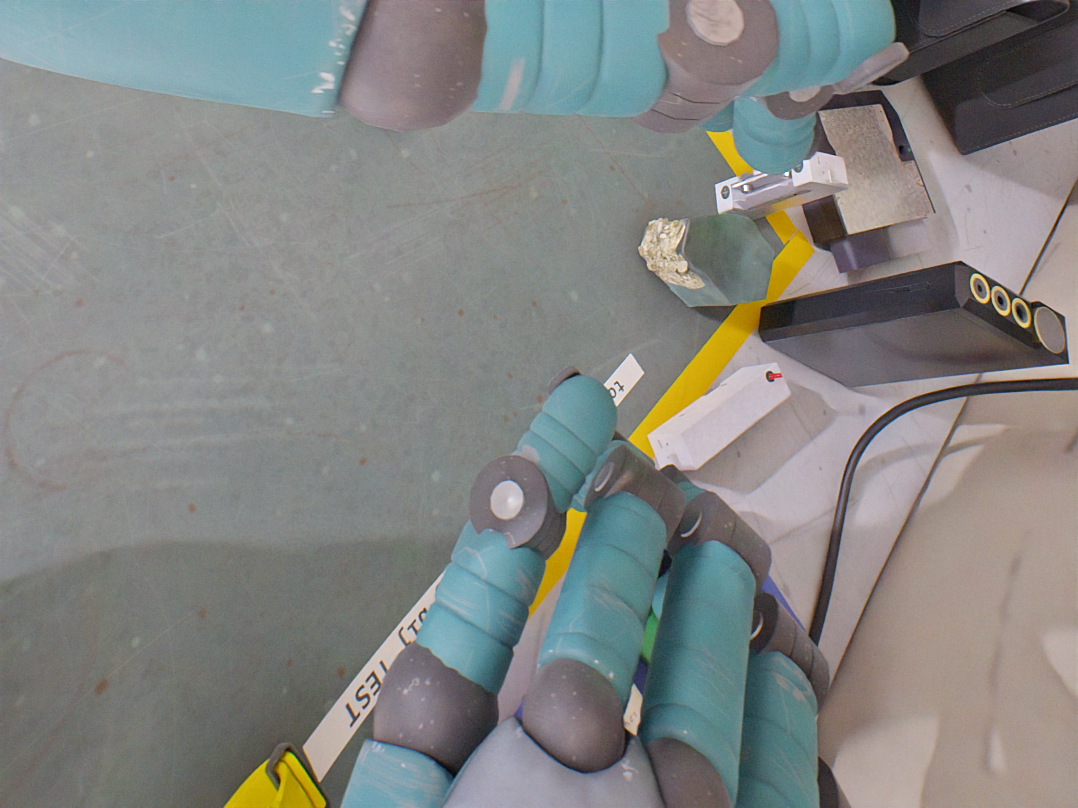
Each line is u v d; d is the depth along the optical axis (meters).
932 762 0.371
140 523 0.307
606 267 0.443
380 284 0.382
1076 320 0.547
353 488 0.345
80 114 0.349
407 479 0.356
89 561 0.296
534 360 0.404
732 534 0.193
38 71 0.347
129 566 0.301
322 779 0.307
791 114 0.147
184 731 0.294
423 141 0.419
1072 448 0.458
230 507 0.322
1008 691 0.375
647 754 0.156
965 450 0.504
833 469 0.464
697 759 0.153
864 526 0.460
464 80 0.095
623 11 0.101
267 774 0.283
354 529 0.339
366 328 0.372
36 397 0.306
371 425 0.357
